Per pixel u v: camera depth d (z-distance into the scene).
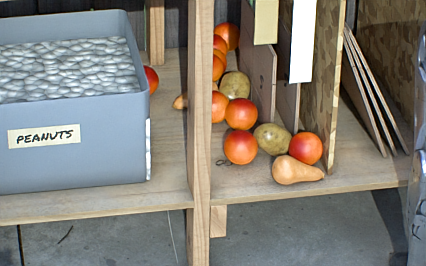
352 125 3.086
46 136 2.736
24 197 2.794
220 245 3.035
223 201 2.812
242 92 3.115
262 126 2.910
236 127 3.023
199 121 2.688
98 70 2.956
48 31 3.067
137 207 2.774
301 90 3.064
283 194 2.835
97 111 2.730
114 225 3.096
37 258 2.974
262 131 2.901
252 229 3.094
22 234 3.055
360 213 3.159
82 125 2.741
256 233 3.080
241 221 3.122
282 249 3.026
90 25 3.081
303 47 2.600
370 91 2.851
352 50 2.786
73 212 2.750
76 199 2.792
